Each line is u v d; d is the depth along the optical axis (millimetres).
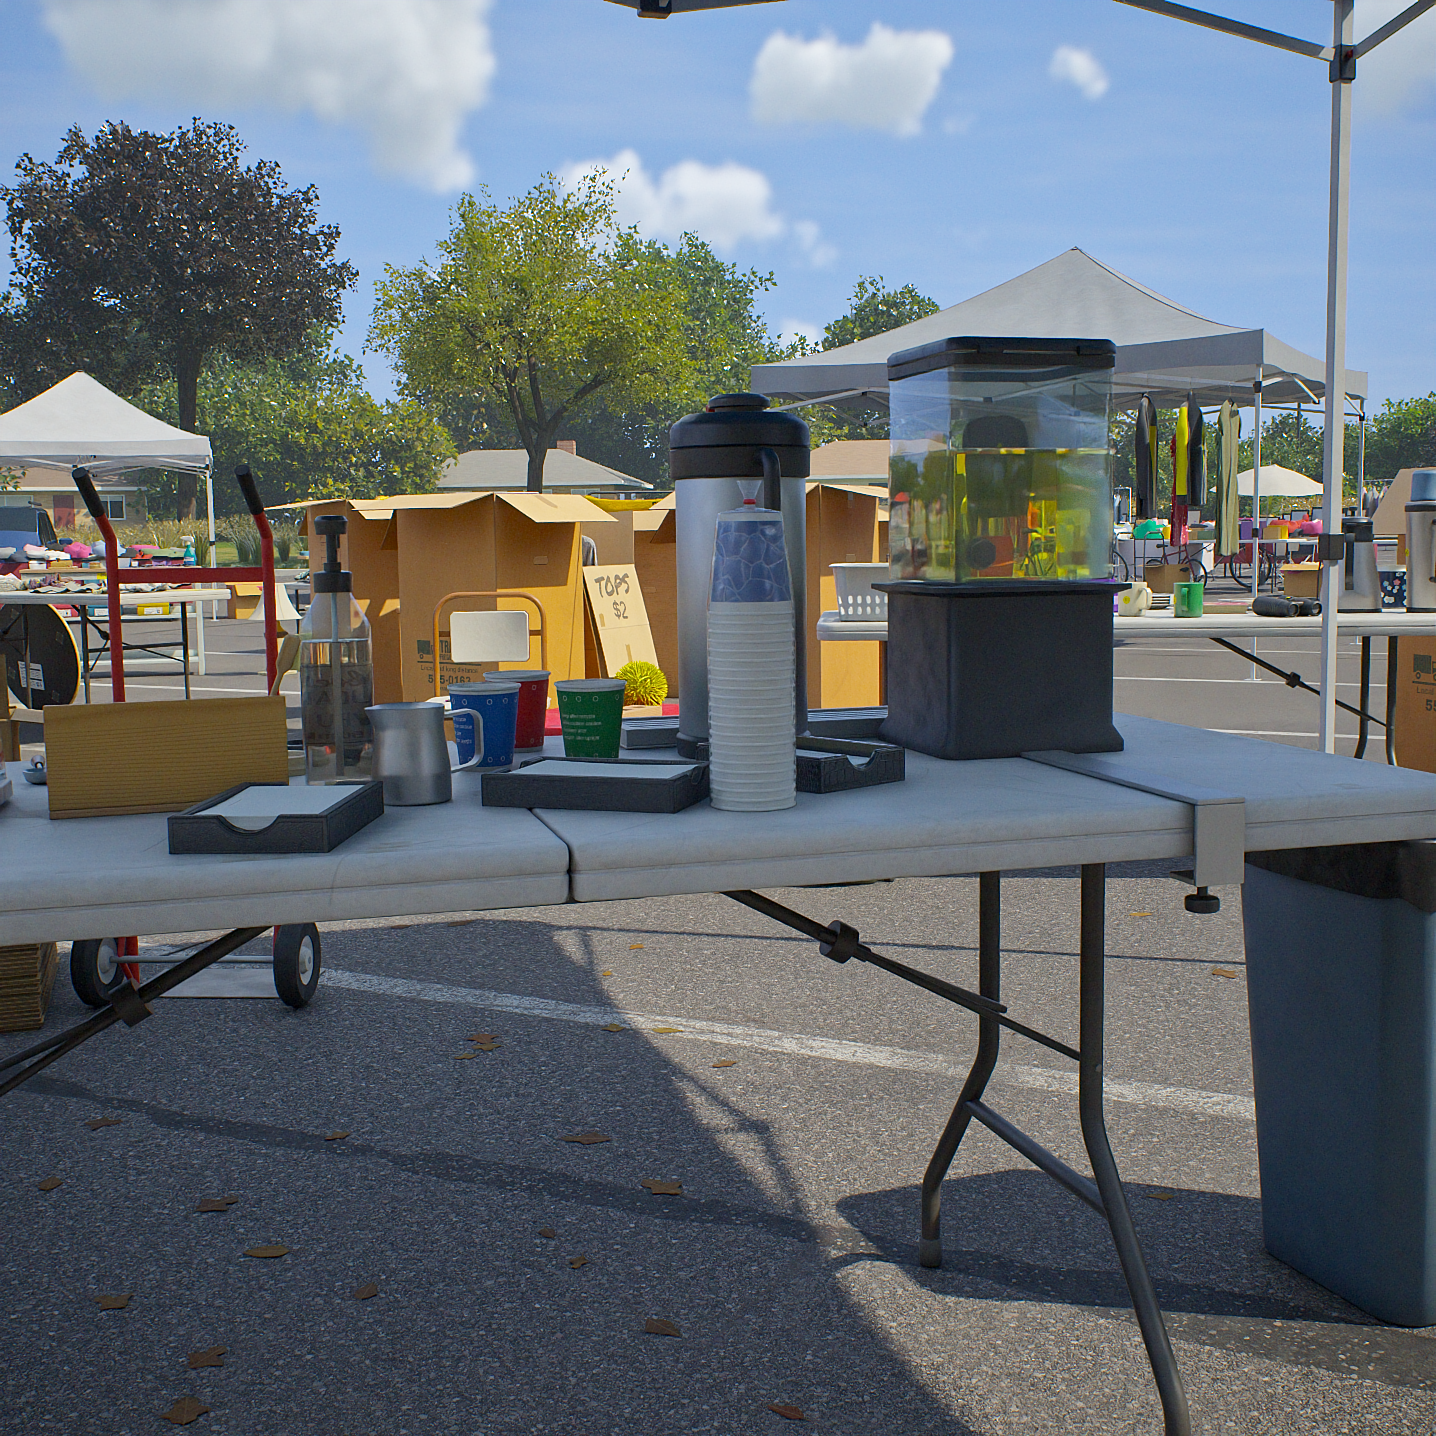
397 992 3684
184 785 1575
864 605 4663
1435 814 1613
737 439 1820
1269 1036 2243
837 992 3634
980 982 2061
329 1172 2644
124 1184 2607
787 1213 2459
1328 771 1727
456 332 44963
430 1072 3131
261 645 15807
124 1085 3081
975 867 1483
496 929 4261
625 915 4396
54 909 1272
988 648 1854
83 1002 3562
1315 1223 2194
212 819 1358
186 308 45059
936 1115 2862
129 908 1286
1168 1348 1701
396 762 1583
